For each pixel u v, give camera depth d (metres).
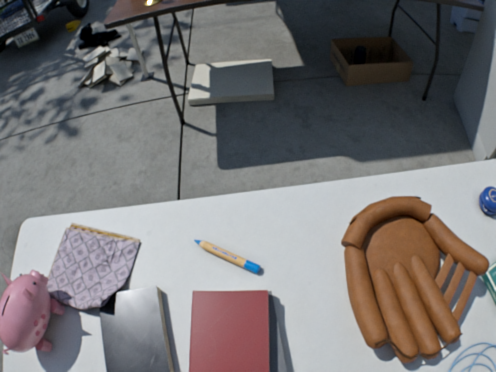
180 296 0.494
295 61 1.998
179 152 1.653
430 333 0.369
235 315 0.428
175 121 1.784
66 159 1.728
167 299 0.493
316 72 1.916
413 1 2.553
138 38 2.442
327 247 0.517
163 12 1.122
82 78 2.215
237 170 1.547
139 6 1.167
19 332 0.372
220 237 0.548
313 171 1.501
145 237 0.561
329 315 0.454
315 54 2.031
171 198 1.495
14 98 2.276
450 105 1.677
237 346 0.403
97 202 1.527
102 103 1.979
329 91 1.804
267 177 1.507
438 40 1.379
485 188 0.504
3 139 1.963
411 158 1.485
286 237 0.536
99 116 1.905
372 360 0.403
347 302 0.461
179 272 0.518
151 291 0.480
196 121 1.764
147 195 1.519
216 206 0.583
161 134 1.738
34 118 2.029
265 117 1.727
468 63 1.441
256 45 2.150
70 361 0.433
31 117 2.045
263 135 1.655
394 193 0.558
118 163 1.656
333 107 1.726
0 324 0.365
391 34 2.156
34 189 1.630
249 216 0.565
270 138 1.639
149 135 1.745
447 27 2.247
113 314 0.461
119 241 0.555
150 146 1.697
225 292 0.449
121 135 1.775
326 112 1.709
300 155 1.560
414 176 0.574
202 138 1.686
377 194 0.562
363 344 0.420
